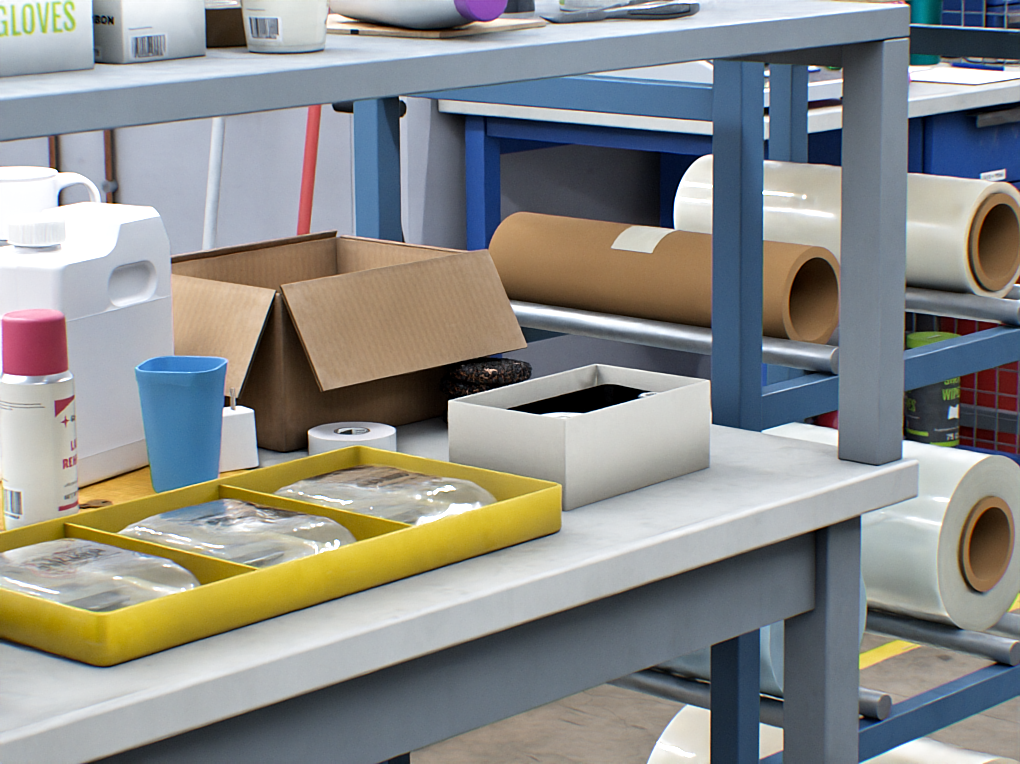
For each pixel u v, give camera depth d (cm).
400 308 238.5
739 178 240.9
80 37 174.0
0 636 181.5
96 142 557.9
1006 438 592.0
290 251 256.8
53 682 172.8
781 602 224.1
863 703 267.4
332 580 189.4
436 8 193.6
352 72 178.2
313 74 175.8
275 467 213.6
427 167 505.2
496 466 216.7
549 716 454.1
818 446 233.7
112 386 223.2
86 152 560.4
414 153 502.3
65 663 176.7
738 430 240.0
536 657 202.8
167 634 178.8
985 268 286.6
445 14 193.7
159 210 548.1
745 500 215.9
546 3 228.0
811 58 226.8
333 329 232.5
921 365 265.0
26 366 205.1
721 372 245.3
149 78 168.4
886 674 474.0
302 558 187.2
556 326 275.9
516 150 511.2
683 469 224.1
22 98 159.5
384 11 196.9
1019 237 285.4
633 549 203.1
